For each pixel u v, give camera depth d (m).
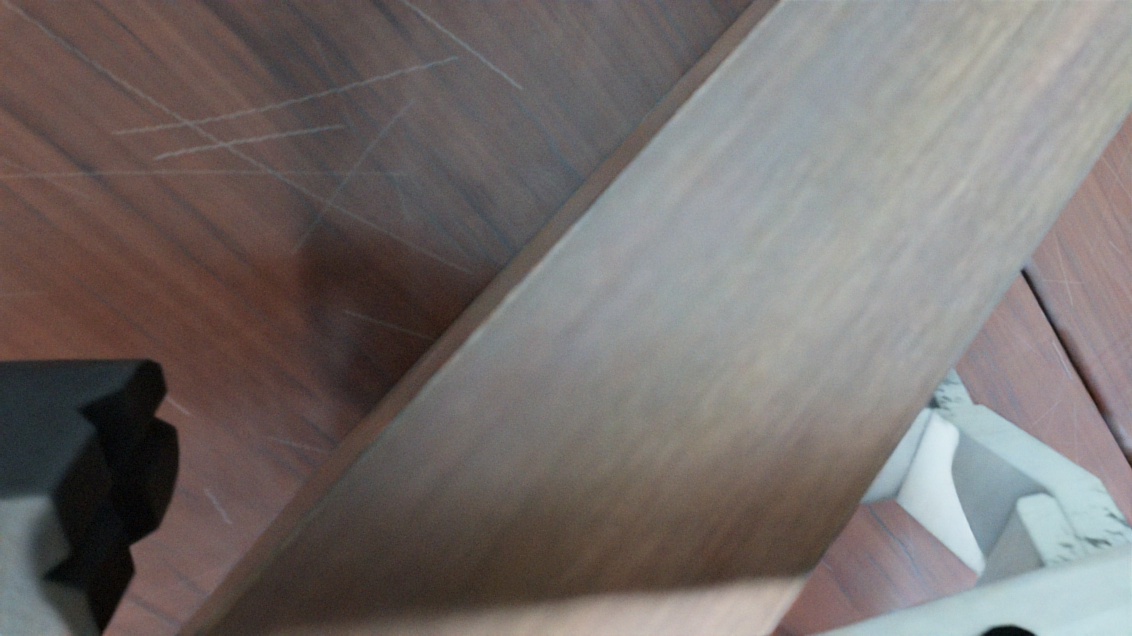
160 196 0.088
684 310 0.063
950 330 0.080
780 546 0.071
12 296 0.082
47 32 0.082
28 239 0.083
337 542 0.051
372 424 0.069
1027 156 0.083
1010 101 0.080
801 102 0.067
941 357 0.079
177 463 0.064
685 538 0.066
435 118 0.102
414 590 0.054
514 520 0.058
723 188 0.064
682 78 0.115
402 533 0.054
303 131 0.095
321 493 0.052
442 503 0.055
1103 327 0.182
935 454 0.091
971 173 0.079
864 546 0.150
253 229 0.093
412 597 0.054
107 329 0.087
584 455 0.060
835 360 0.072
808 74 0.067
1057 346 0.174
